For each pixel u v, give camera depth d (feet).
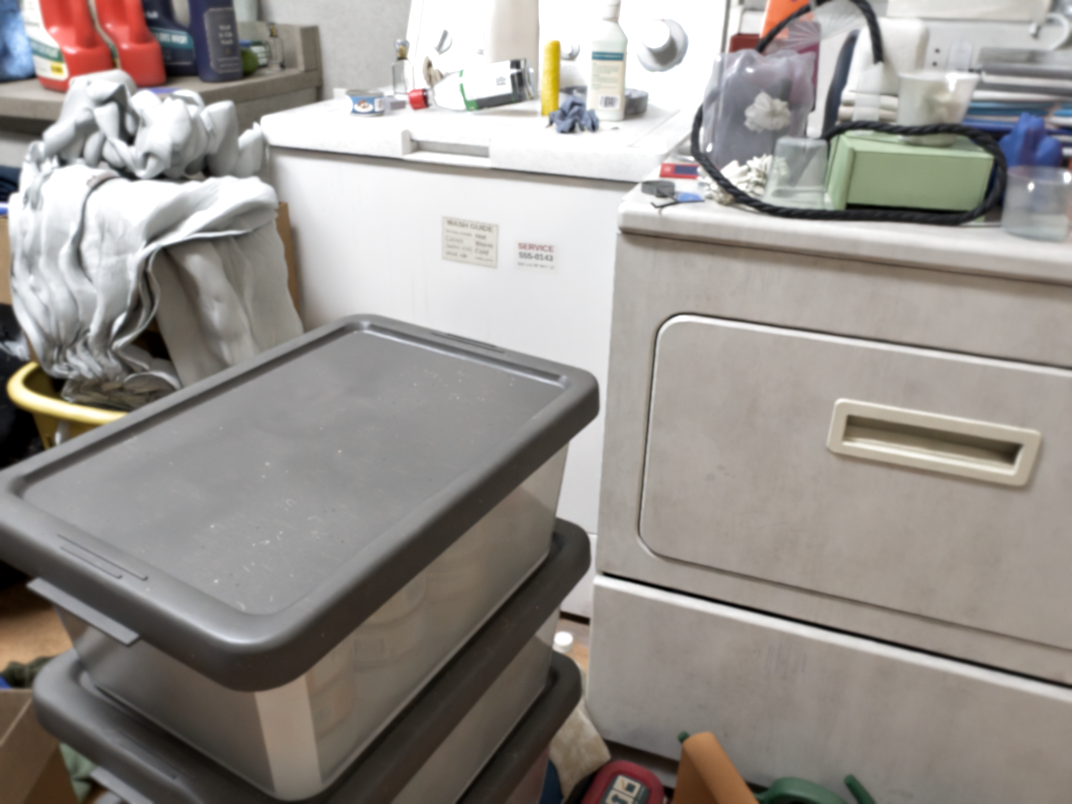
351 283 4.947
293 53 6.857
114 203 3.886
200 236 3.874
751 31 4.670
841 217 2.927
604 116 4.707
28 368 4.688
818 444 3.232
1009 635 3.297
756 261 3.029
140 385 4.148
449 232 4.588
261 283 4.435
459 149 4.509
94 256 3.987
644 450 3.530
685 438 3.416
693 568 3.683
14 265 4.115
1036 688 3.336
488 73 4.667
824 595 3.526
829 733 3.760
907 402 3.048
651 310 3.244
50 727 2.145
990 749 3.510
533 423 2.267
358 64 6.781
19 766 3.207
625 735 4.196
